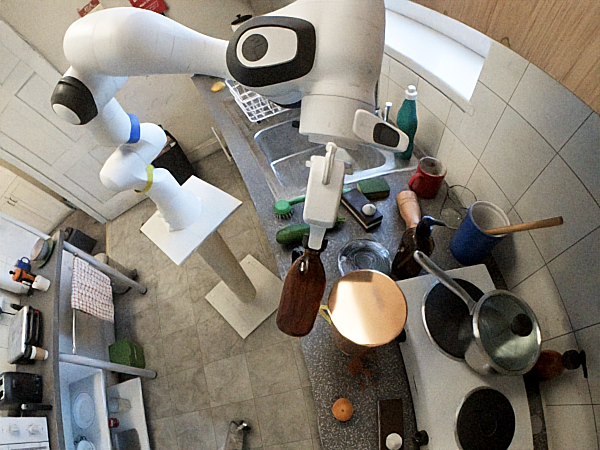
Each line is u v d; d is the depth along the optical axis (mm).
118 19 129
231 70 164
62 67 826
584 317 161
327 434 553
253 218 1639
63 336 1651
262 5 522
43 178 1645
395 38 234
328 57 114
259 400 1545
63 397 1560
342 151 681
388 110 370
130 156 546
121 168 560
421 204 445
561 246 168
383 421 463
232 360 1645
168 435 1827
